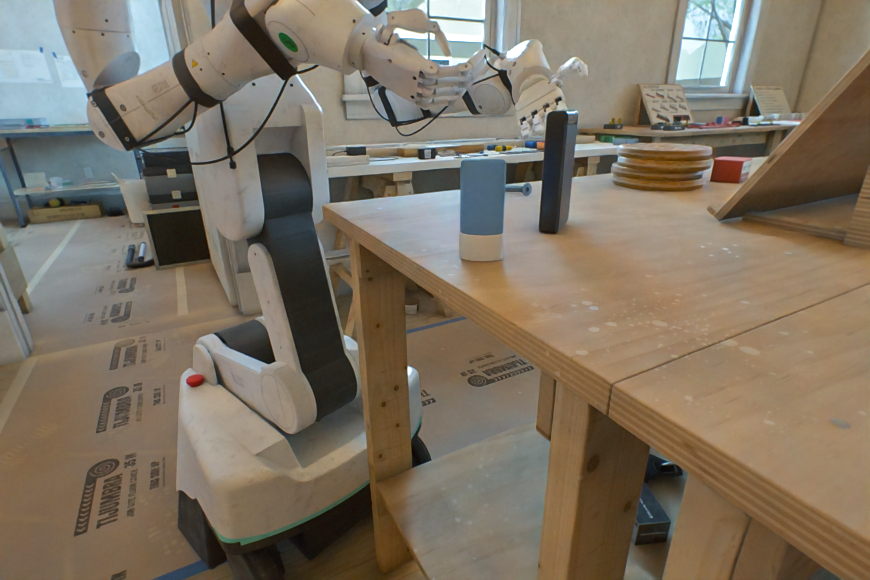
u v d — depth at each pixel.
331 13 0.576
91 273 3.116
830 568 0.194
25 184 4.610
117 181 4.799
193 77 0.662
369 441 0.955
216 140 0.818
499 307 0.391
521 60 0.801
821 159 0.636
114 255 3.493
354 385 1.032
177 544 1.173
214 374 1.151
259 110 0.823
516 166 3.005
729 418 0.251
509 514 0.902
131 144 0.709
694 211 0.724
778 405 0.261
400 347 0.899
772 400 0.265
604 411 0.293
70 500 1.309
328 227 2.536
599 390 0.294
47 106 4.567
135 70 0.737
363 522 1.228
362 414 1.167
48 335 2.268
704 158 0.885
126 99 0.685
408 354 2.053
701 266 0.482
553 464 0.404
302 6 0.570
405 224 0.667
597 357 0.312
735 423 0.247
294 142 0.927
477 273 0.470
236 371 1.089
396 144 2.263
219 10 0.756
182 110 0.682
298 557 1.135
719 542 0.273
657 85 3.264
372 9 0.936
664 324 0.358
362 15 0.576
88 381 1.880
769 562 0.248
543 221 0.603
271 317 0.957
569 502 0.394
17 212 4.287
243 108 0.794
